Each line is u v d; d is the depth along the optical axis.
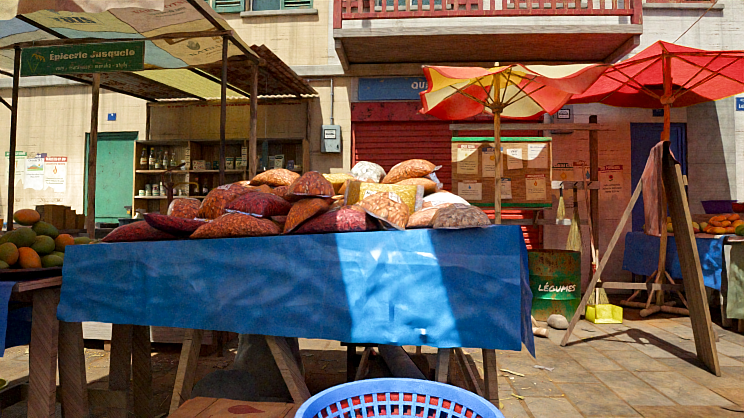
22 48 2.766
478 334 1.024
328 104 5.348
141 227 1.323
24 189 5.639
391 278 1.049
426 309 1.028
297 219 1.197
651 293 3.839
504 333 1.016
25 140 5.657
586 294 2.836
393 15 4.527
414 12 4.511
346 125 5.324
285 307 1.068
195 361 1.195
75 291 1.106
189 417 0.855
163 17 2.511
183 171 5.136
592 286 2.822
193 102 5.383
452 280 1.038
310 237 1.085
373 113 5.313
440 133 5.322
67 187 5.589
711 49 5.011
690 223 2.342
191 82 4.538
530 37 4.488
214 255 1.096
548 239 5.104
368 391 0.792
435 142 5.336
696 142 4.999
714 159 4.978
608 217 5.057
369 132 5.395
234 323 1.078
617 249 5.040
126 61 2.704
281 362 1.122
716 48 5.006
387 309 1.036
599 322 3.566
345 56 4.972
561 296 3.595
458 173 4.268
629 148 5.058
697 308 2.436
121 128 5.551
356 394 0.782
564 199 5.099
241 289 1.081
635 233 4.655
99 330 2.679
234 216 1.173
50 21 2.587
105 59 2.716
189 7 2.447
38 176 5.624
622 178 5.053
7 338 1.532
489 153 4.250
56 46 2.746
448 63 5.179
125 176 5.592
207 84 4.619
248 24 5.455
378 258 1.054
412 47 4.804
